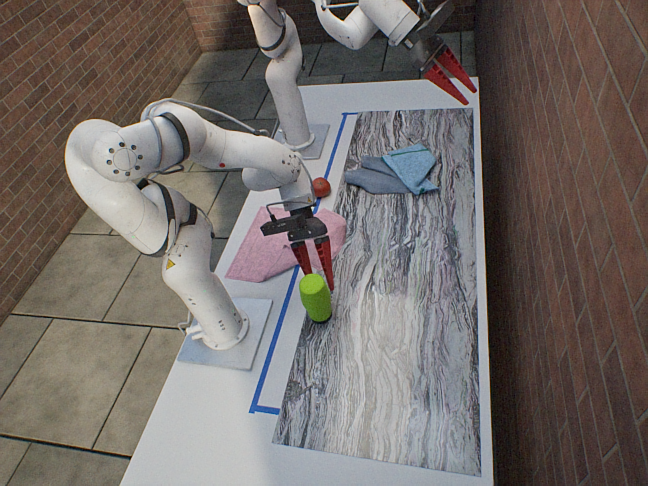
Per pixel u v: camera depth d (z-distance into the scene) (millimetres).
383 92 1825
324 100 1859
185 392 1082
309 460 932
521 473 1158
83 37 2942
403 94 1790
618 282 576
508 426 1382
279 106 1533
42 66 2649
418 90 1791
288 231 1115
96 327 2321
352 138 1649
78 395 2072
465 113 1636
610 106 624
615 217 593
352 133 1672
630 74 560
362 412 978
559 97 902
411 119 1667
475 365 1006
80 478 1813
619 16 602
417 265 1217
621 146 581
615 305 583
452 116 1637
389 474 889
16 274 2529
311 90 1931
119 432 1918
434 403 965
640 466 499
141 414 1956
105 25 3128
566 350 796
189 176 3065
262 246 1360
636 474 508
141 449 1007
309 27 4002
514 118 1464
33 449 1930
